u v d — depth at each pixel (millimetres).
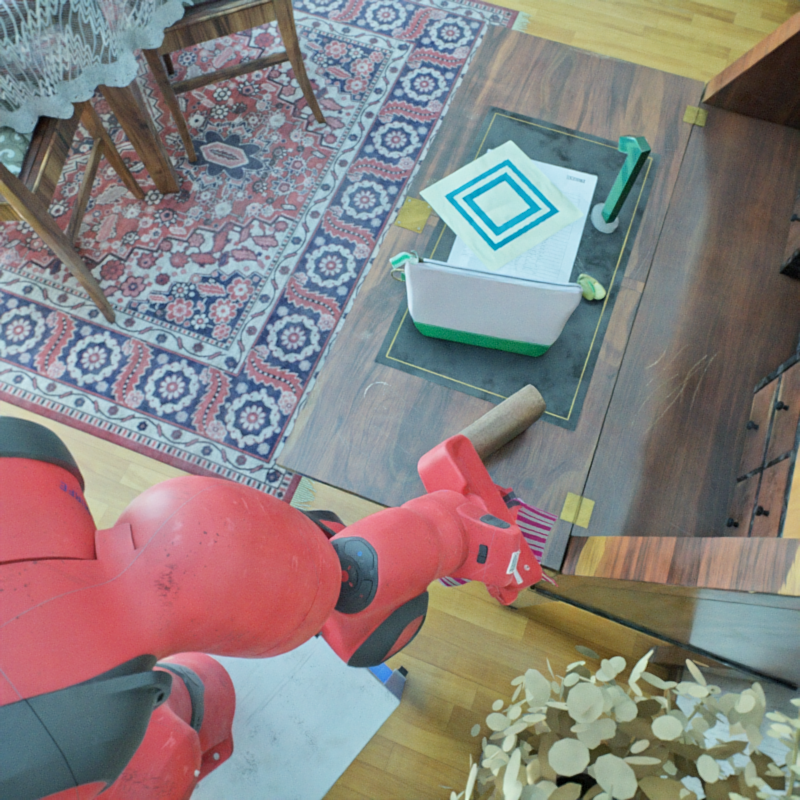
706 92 1275
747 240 1153
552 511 970
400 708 1592
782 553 643
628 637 1658
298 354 1937
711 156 1222
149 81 2331
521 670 1627
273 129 2255
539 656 1639
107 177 2171
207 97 2306
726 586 681
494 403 1033
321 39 2416
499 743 1282
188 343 1947
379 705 890
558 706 711
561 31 2452
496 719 916
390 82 2341
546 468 994
